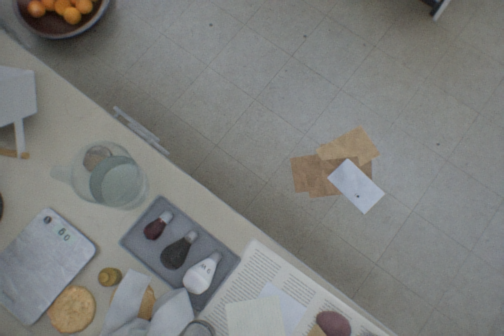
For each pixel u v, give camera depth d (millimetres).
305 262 1818
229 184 1913
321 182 1910
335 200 1891
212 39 2114
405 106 2011
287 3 2168
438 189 1901
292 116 2000
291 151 1954
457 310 1762
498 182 1909
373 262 1817
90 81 2055
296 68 2068
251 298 923
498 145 1956
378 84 2043
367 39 2109
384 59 2079
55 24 2102
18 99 952
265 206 1885
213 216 972
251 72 2064
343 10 2155
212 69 2069
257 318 910
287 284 929
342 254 1827
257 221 1867
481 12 2147
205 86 2045
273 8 2160
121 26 2137
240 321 909
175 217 967
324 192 1898
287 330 904
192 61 2081
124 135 1026
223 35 2120
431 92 2030
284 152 1952
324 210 1879
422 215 1870
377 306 1768
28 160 1011
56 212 976
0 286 915
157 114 2007
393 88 2036
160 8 2164
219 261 940
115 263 945
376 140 1966
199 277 876
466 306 1766
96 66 2077
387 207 1881
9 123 1036
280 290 926
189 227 960
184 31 2127
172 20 2145
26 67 1077
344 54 2087
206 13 2155
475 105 2010
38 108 1047
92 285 932
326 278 1800
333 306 917
